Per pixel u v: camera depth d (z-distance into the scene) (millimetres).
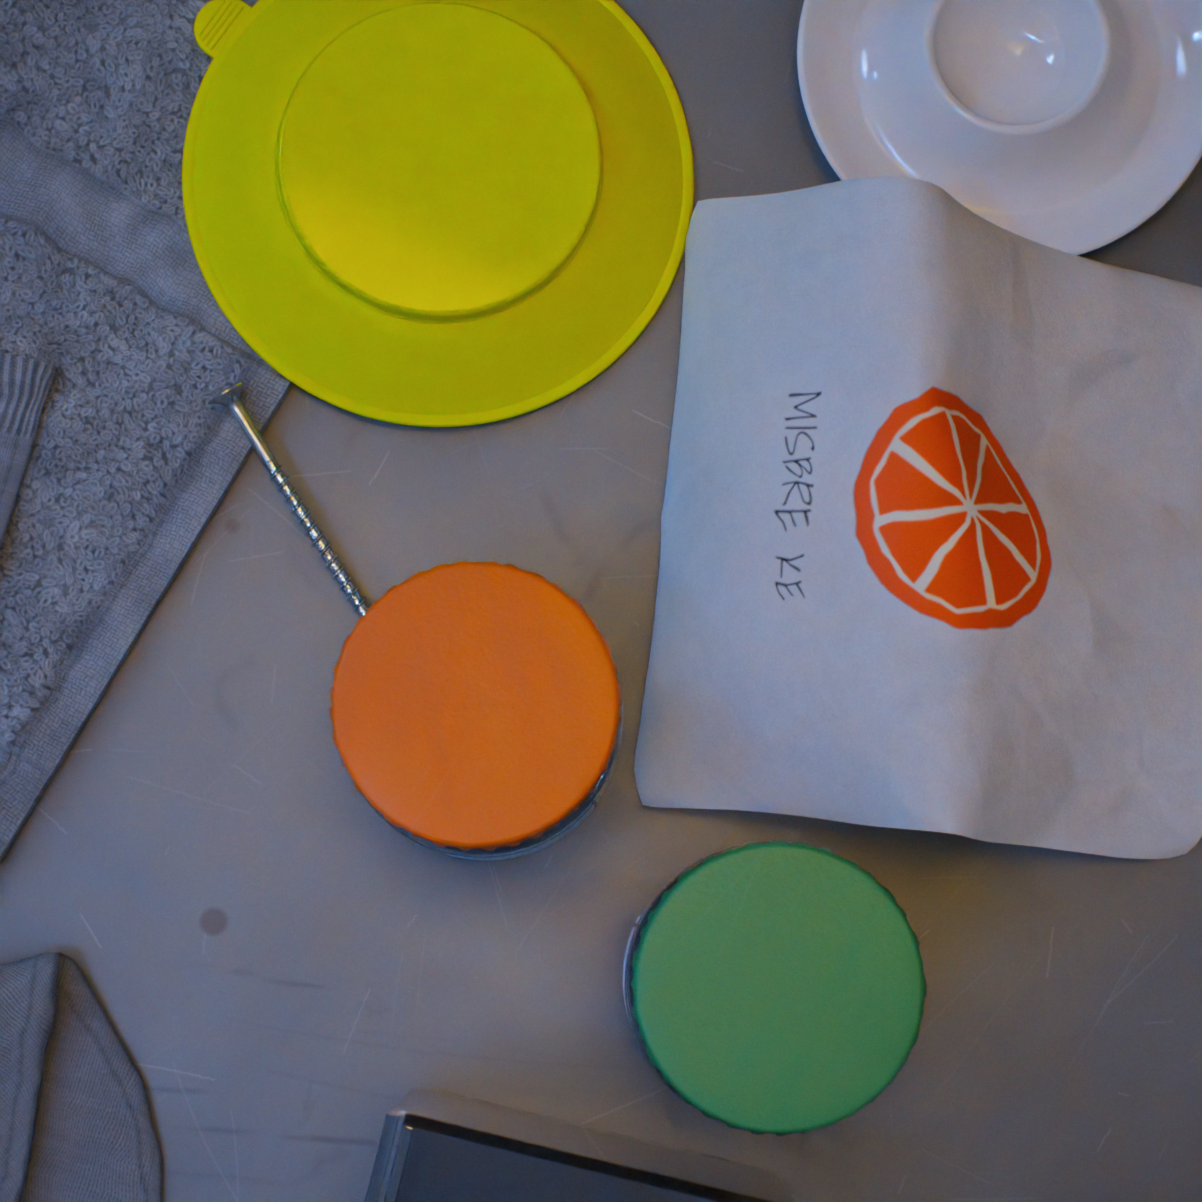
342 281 605
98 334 620
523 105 611
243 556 620
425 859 613
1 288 621
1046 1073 609
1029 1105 608
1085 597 591
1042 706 579
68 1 628
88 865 613
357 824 614
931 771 563
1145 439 615
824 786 578
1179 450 619
